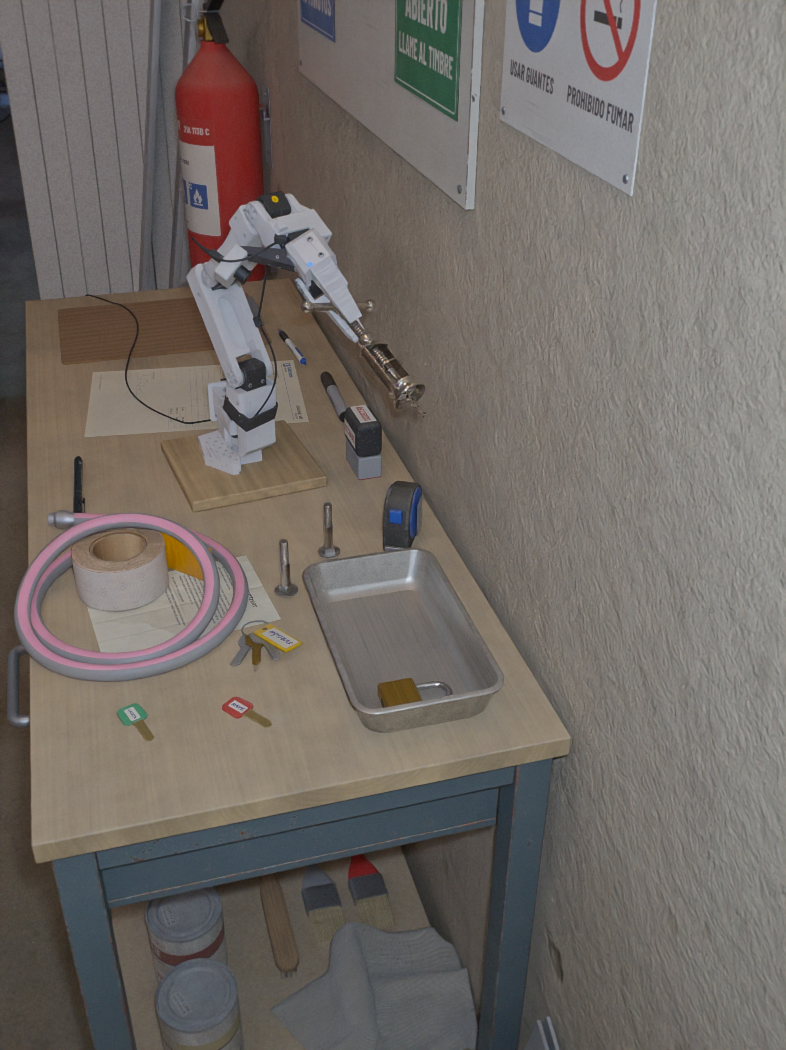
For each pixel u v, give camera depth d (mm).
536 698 1004
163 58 2633
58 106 2629
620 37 727
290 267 1108
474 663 1014
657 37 687
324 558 1197
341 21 1378
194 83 1907
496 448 1079
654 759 836
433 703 935
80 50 2570
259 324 1271
